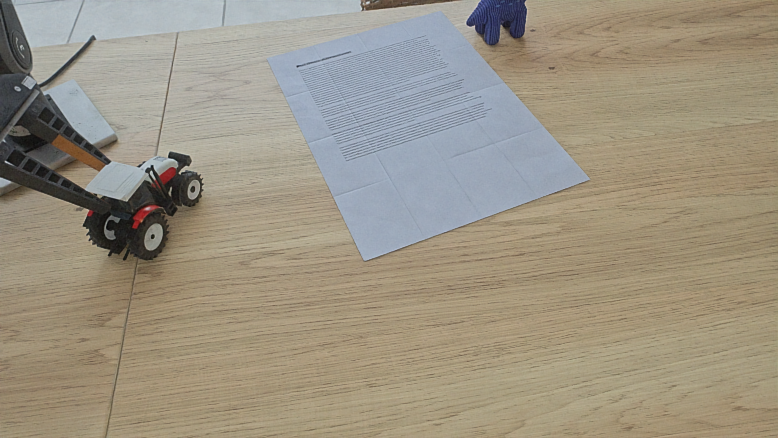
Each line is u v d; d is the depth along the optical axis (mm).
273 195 725
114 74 898
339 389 562
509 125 786
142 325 616
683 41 889
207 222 702
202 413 553
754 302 602
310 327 606
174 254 674
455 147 763
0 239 699
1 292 650
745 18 920
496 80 847
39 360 595
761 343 573
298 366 579
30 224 712
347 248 668
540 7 964
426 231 678
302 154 769
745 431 521
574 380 558
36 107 616
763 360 562
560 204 696
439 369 571
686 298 609
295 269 653
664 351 572
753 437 517
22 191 748
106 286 649
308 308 620
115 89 874
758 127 764
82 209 724
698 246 649
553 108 805
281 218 701
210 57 915
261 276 649
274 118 817
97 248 684
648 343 578
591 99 813
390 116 808
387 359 580
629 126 776
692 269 631
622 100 809
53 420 555
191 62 909
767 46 872
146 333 610
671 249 648
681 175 717
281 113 823
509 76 853
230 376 575
